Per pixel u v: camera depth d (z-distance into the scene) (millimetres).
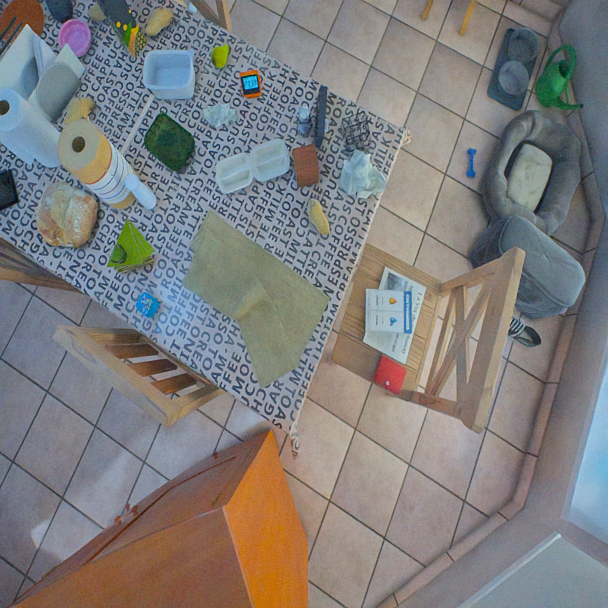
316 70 2135
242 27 2184
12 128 1033
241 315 1125
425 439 1818
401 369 1409
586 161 1965
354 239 1169
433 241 1971
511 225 1676
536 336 1814
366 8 2196
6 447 1832
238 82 1261
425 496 1778
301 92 1252
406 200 2008
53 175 1216
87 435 1836
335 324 1909
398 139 1221
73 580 672
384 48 2153
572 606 1130
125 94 1259
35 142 1108
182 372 1321
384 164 1207
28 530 1772
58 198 1100
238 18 2194
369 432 1826
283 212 1188
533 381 1855
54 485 1802
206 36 1289
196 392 1167
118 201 1148
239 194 1199
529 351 1878
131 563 675
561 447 1605
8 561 1755
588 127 1940
